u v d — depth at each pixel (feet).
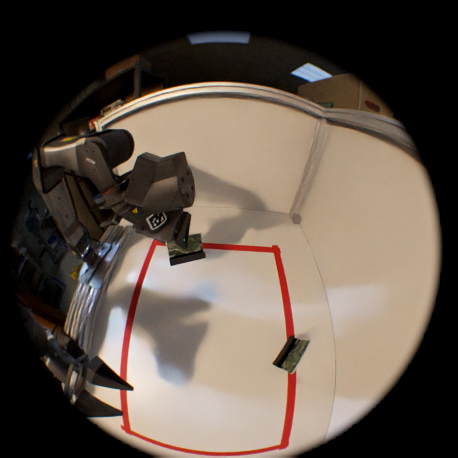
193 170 1.580
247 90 0.648
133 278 1.225
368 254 0.643
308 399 0.465
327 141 0.908
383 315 0.369
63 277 3.472
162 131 1.091
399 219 0.304
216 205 2.042
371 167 0.460
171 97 0.684
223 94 0.760
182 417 0.406
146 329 0.916
